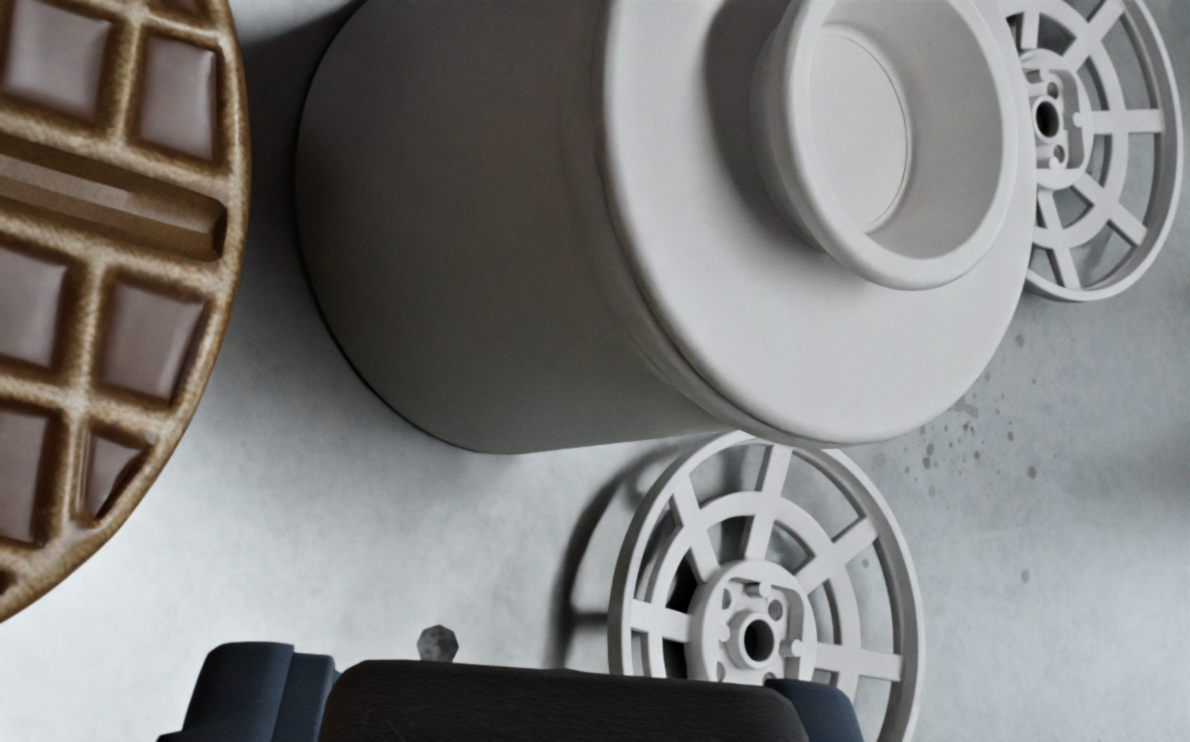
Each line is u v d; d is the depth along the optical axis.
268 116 0.503
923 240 0.461
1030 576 0.636
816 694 0.212
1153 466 0.672
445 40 0.478
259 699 0.201
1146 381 0.674
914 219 0.468
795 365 0.452
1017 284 0.493
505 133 0.457
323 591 0.501
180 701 0.478
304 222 0.502
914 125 0.477
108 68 0.437
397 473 0.515
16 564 0.416
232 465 0.490
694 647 0.552
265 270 0.499
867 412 0.463
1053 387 0.649
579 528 0.544
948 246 0.459
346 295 0.498
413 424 0.519
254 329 0.496
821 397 0.455
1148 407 0.673
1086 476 0.654
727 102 0.448
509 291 0.466
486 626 0.526
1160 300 0.681
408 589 0.514
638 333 0.442
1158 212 0.663
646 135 0.435
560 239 0.451
